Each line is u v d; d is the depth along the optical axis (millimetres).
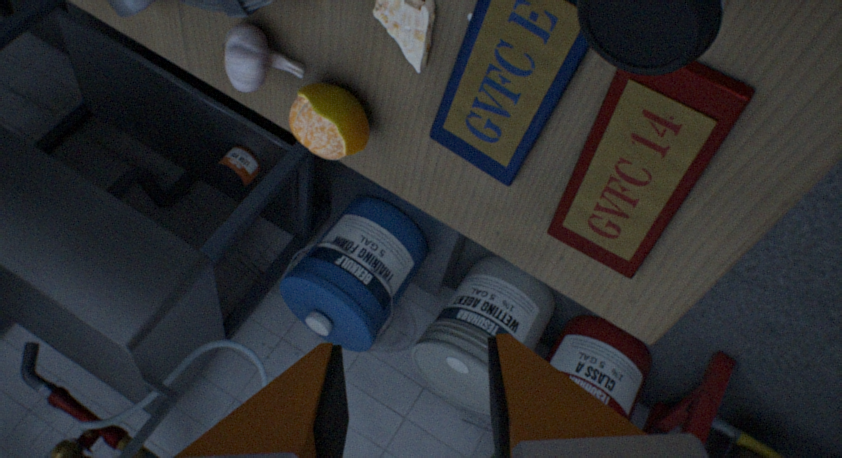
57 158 2572
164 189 2571
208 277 1894
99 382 2224
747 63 457
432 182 714
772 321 1837
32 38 2806
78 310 1740
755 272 1750
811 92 449
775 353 1915
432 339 2094
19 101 2664
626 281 668
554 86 534
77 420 2163
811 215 1552
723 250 579
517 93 555
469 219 726
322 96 644
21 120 2627
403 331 2436
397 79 636
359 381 2335
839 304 1685
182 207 2546
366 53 633
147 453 1976
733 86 464
